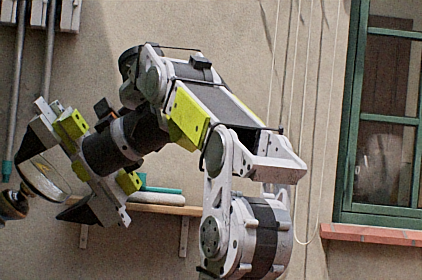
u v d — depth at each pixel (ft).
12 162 7.847
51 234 7.966
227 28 8.174
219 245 3.017
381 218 8.364
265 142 3.241
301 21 8.250
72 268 7.980
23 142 3.985
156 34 8.103
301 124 8.116
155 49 3.940
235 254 2.976
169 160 8.093
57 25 7.982
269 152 3.212
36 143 3.964
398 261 8.305
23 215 4.162
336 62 8.279
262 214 3.041
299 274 8.201
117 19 8.067
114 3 8.067
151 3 8.103
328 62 8.270
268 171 2.973
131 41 8.077
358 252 8.265
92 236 8.004
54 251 7.965
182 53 8.125
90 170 3.911
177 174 8.098
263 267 3.040
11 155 7.833
